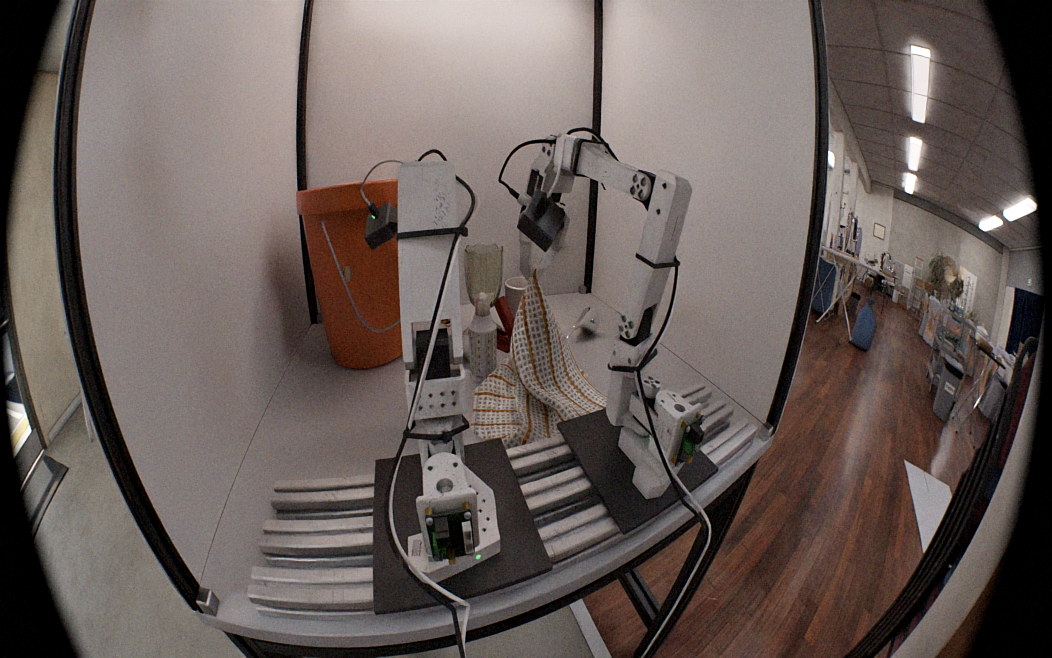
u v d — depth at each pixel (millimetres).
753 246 433
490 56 697
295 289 587
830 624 470
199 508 177
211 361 254
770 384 409
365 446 380
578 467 338
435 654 684
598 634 757
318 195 410
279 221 497
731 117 436
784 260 375
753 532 969
